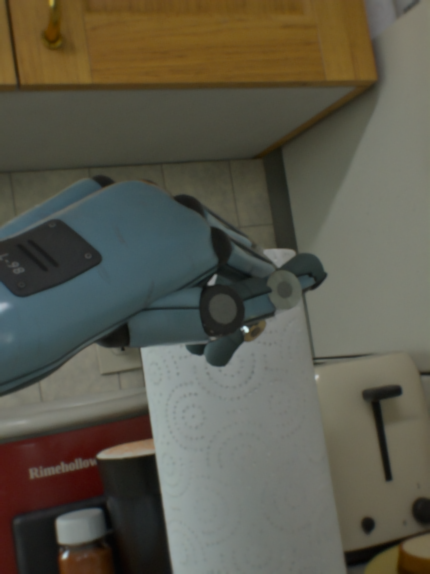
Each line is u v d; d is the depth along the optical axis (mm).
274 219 1166
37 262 291
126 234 311
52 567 649
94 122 861
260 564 483
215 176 1127
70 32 739
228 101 860
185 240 315
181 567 512
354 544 694
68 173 1044
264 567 483
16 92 733
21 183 1018
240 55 807
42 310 278
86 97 775
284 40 830
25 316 275
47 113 805
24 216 327
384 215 913
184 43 784
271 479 488
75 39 740
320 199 1044
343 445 702
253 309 338
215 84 799
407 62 840
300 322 524
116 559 672
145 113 857
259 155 1145
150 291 303
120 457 587
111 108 821
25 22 723
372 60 871
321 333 1085
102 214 318
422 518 705
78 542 597
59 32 735
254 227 1142
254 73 811
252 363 492
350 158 965
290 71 828
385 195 907
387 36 867
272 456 489
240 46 808
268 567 483
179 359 499
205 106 865
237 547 485
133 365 1043
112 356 1033
